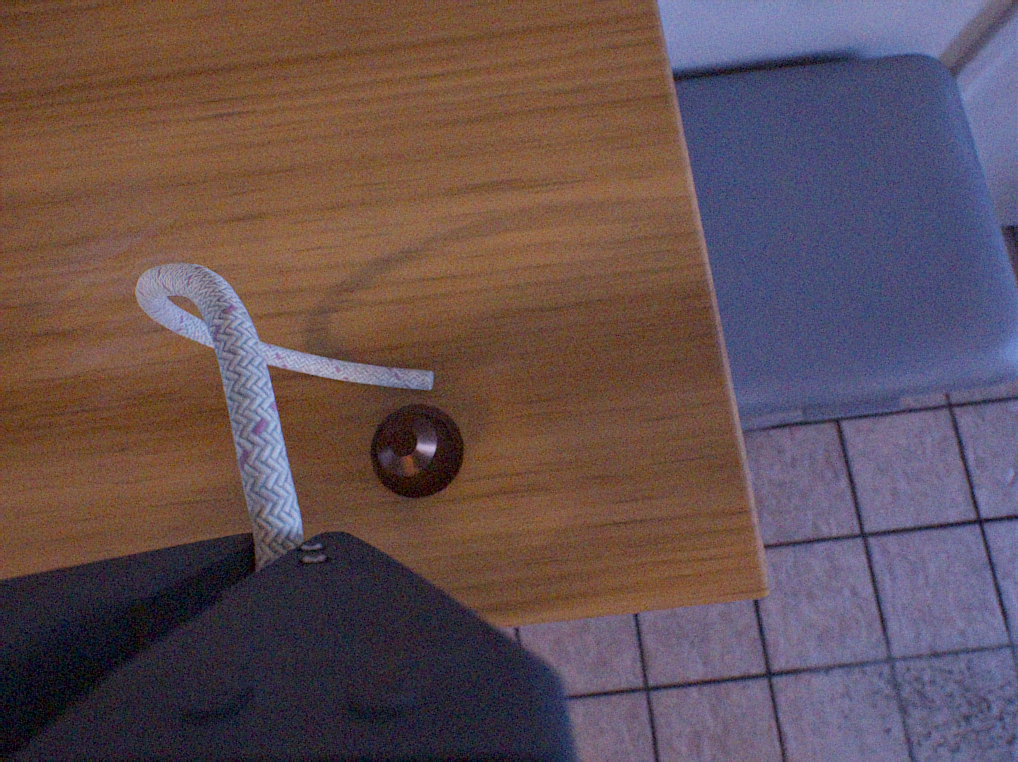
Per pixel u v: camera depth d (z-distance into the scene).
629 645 1.072
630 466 0.245
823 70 0.623
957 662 1.048
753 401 0.560
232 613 0.062
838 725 1.035
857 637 1.062
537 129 0.277
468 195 0.271
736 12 0.583
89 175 0.280
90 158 0.282
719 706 1.047
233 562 0.096
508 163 0.274
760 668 1.057
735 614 1.076
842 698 1.043
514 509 0.243
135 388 0.259
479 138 0.277
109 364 0.261
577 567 0.238
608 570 0.237
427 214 0.270
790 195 0.589
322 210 0.272
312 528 0.244
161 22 0.296
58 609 0.065
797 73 0.623
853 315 0.563
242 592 0.071
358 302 0.263
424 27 0.290
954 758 1.018
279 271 0.267
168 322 0.197
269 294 0.265
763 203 0.589
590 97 0.279
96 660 0.065
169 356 0.261
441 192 0.272
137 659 0.051
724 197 0.591
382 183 0.274
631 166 0.271
